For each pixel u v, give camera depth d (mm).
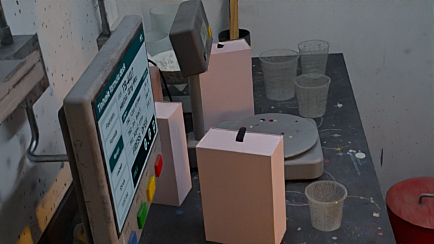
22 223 1113
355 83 2166
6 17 1077
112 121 853
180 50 1239
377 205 1288
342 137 1561
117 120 878
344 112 1686
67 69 1362
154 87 1450
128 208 924
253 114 1656
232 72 1587
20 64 580
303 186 1373
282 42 2114
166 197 1340
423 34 2062
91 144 781
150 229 1274
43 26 1237
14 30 1106
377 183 1361
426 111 2197
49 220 1236
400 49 2093
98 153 793
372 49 2100
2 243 1036
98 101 792
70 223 1314
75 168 861
